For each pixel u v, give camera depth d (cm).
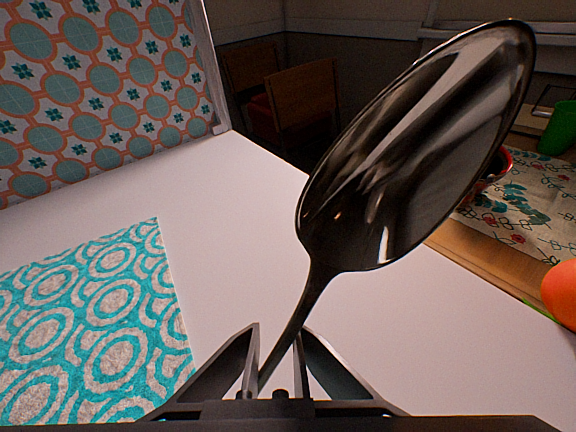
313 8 129.0
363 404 7.8
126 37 52.8
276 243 41.2
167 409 7.6
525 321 29.4
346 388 9.1
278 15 143.4
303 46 145.5
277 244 41.0
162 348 30.0
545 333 28.3
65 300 36.0
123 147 62.6
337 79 108.5
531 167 57.4
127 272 38.8
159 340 30.7
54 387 28.0
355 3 111.9
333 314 31.8
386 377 26.4
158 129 65.5
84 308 34.8
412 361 27.3
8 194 53.9
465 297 32.0
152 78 59.1
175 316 32.9
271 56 147.4
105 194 55.6
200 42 59.0
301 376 7.6
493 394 24.8
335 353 9.4
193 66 63.1
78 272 39.5
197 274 37.9
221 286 36.1
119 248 42.6
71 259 41.7
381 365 27.3
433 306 31.5
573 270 27.8
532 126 66.5
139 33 53.7
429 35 92.4
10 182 53.1
